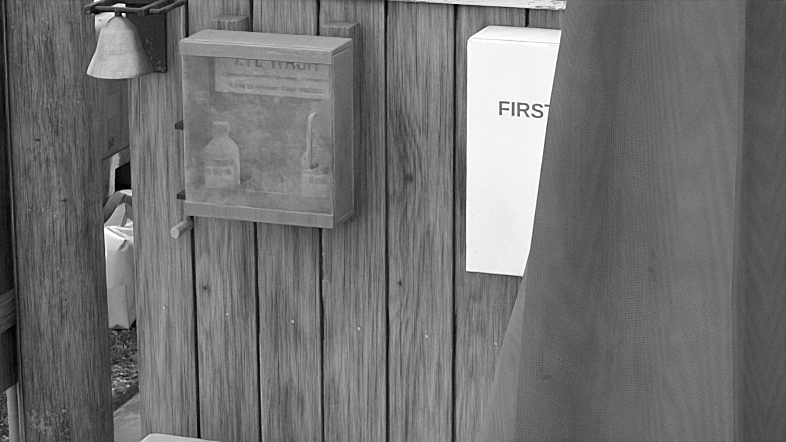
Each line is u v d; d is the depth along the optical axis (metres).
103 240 5.301
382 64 4.342
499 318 4.406
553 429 1.282
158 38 4.478
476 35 4.141
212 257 4.584
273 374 4.611
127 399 7.088
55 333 5.251
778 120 1.226
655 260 1.245
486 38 4.115
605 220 1.256
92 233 5.237
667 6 1.210
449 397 4.490
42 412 5.315
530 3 4.189
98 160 5.233
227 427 4.683
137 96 4.541
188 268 4.611
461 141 4.331
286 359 4.591
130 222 8.116
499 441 1.408
